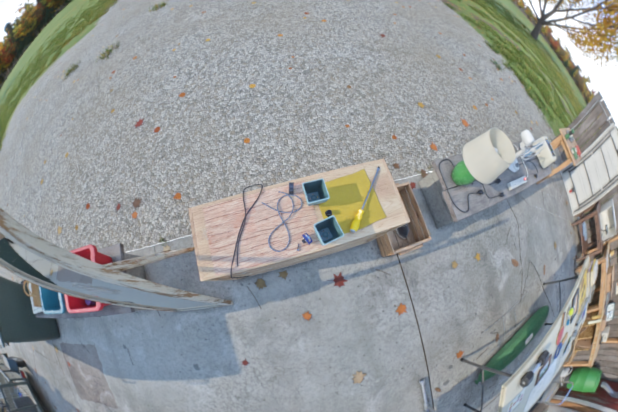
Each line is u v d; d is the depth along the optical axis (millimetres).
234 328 1348
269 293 1421
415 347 1301
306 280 1448
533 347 1163
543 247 1486
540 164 1276
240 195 954
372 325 1358
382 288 1430
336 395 1213
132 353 1247
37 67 3059
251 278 1447
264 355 1300
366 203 948
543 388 424
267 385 1235
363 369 1268
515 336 1190
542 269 1417
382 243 1435
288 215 929
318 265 1476
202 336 1324
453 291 1411
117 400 1083
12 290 692
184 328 1334
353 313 1384
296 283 1442
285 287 1433
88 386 1070
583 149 1189
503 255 1480
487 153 841
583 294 590
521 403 459
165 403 1141
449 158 1247
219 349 1302
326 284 1440
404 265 1474
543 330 1203
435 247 1510
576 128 1240
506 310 1335
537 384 474
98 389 1085
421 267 1469
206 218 922
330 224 897
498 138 889
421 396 1176
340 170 992
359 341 1328
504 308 1342
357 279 1450
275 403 1194
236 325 1355
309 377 1256
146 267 1447
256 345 1319
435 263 1475
